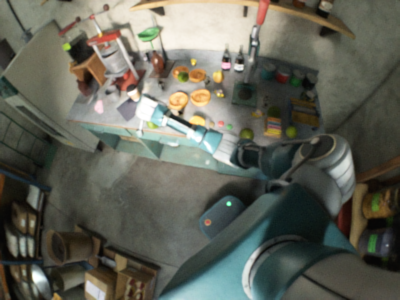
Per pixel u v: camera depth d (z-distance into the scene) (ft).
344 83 2.772
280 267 0.248
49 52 2.288
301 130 2.567
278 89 2.941
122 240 4.376
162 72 3.187
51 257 2.428
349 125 3.688
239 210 3.963
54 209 4.713
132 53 3.307
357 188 1.981
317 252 0.219
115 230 4.508
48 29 1.887
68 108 3.625
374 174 1.562
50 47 2.247
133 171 5.326
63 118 3.503
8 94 1.685
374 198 1.565
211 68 3.231
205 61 3.341
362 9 1.088
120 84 3.189
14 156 3.872
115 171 5.349
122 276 3.284
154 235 4.467
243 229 0.503
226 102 2.845
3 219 2.579
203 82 3.069
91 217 4.664
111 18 2.342
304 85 2.914
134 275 3.261
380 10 0.831
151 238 4.427
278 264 0.265
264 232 0.435
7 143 3.370
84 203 4.871
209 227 3.829
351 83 2.670
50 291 1.605
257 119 2.682
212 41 2.867
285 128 2.594
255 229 0.446
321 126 2.583
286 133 2.469
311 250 0.241
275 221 0.446
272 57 2.904
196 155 5.106
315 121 2.421
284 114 2.704
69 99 3.581
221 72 2.902
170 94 2.990
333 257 0.180
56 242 2.823
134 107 2.916
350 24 1.503
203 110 2.798
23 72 1.706
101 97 3.141
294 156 0.785
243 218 0.701
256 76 3.094
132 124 2.771
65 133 3.688
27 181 3.667
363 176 1.821
